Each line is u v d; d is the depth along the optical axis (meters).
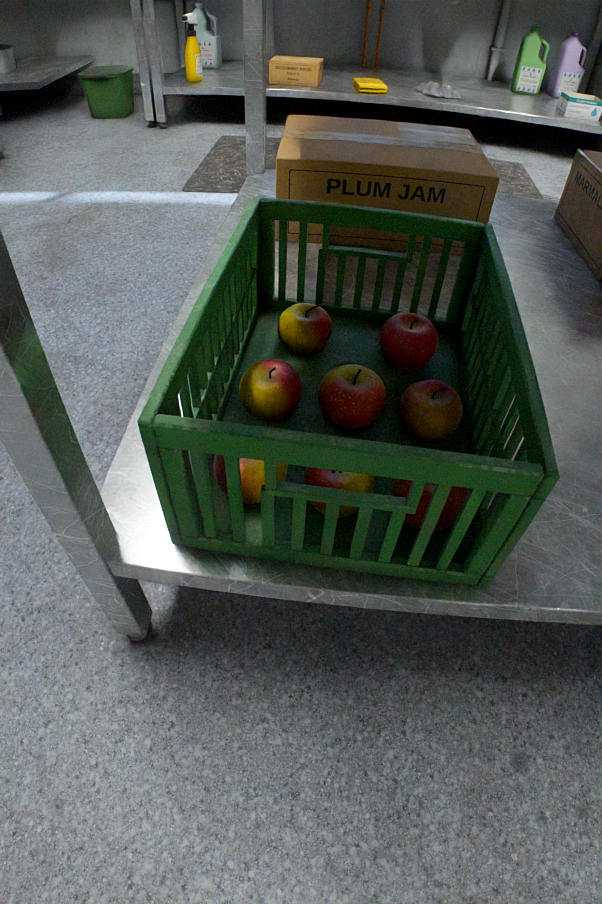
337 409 0.553
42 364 0.334
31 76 1.967
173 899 0.470
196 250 1.298
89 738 0.572
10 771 0.540
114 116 2.117
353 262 0.847
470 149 0.848
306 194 0.817
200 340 0.460
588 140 2.112
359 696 0.619
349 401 0.546
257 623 0.678
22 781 0.535
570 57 1.899
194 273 1.223
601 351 0.721
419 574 0.468
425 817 0.528
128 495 0.534
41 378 0.335
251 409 0.571
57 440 0.368
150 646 0.652
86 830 0.507
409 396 0.558
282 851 0.504
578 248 0.924
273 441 0.361
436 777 0.556
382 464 0.362
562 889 0.476
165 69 2.329
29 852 0.488
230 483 0.410
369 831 0.519
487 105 1.834
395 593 0.472
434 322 0.710
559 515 0.531
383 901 0.474
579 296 0.819
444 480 0.365
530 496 0.368
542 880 0.483
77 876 0.478
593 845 0.503
